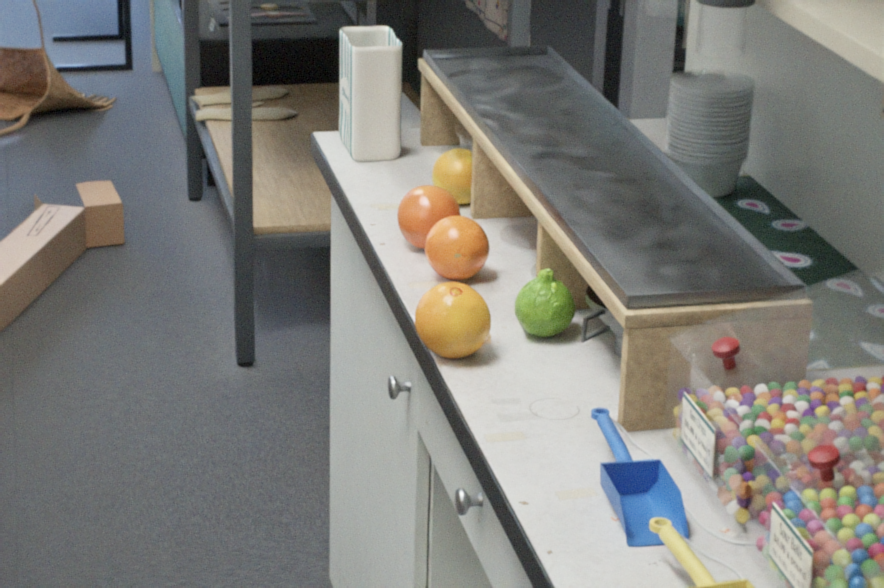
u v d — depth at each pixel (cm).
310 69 511.1
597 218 208.4
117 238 474.2
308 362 411.2
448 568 236.5
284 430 379.7
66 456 366.4
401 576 245.0
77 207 467.7
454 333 199.8
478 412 191.8
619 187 218.7
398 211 233.7
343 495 289.2
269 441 374.9
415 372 227.9
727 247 200.9
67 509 346.6
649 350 185.5
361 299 262.7
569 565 163.6
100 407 387.3
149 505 348.9
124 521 343.0
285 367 408.4
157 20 605.1
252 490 355.5
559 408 193.2
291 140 456.3
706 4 179.7
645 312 184.0
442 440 214.8
